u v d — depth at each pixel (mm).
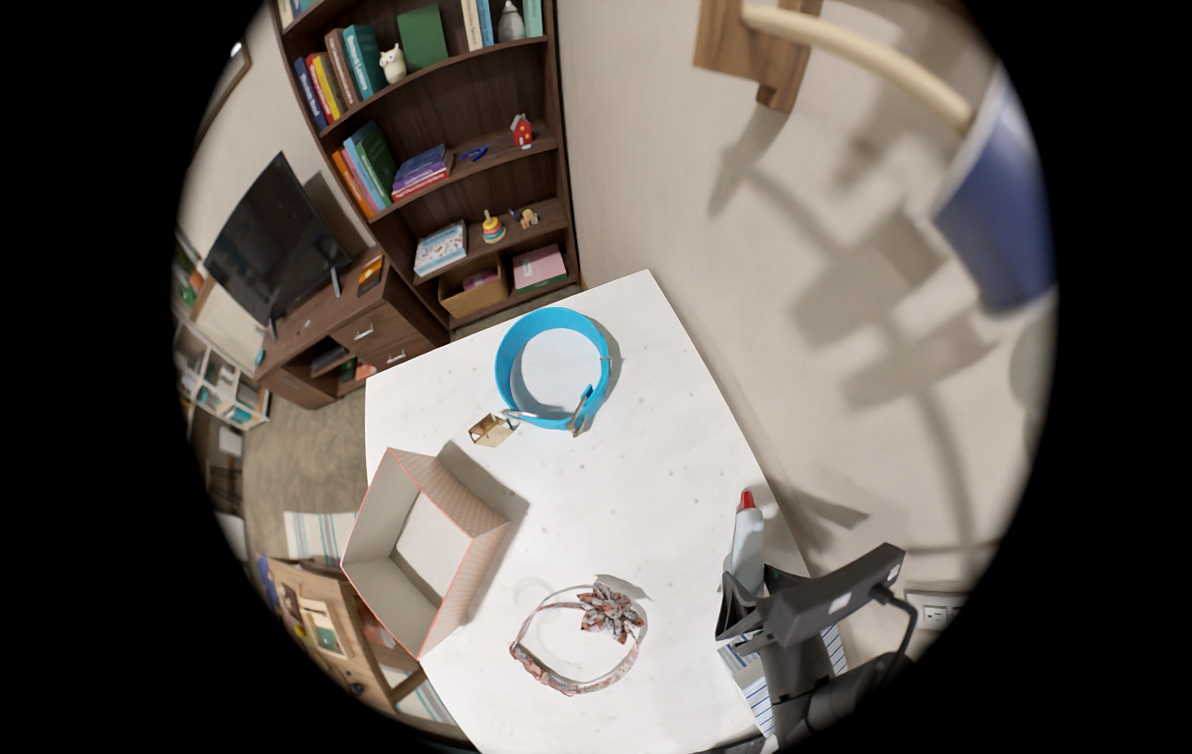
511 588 172
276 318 475
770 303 214
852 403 136
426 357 333
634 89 298
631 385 328
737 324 273
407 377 310
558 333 368
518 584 177
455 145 759
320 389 711
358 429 810
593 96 435
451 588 109
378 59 315
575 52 428
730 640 125
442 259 867
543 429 291
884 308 102
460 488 221
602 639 141
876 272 104
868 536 98
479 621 135
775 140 148
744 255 231
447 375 320
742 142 180
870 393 119
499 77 651
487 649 110
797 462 208
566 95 599
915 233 70
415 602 113
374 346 773
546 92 678
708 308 323
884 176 80
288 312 570
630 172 411
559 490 250
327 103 250
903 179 68
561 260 1308
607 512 238
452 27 429
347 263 655
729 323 287
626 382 330
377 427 256
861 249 112
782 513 238
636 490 253
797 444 206
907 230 75
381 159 522
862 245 110
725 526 222
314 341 537
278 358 431
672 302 423
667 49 203
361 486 650
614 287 417
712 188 242
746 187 197
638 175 388
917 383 78
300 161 358
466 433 278
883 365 107
